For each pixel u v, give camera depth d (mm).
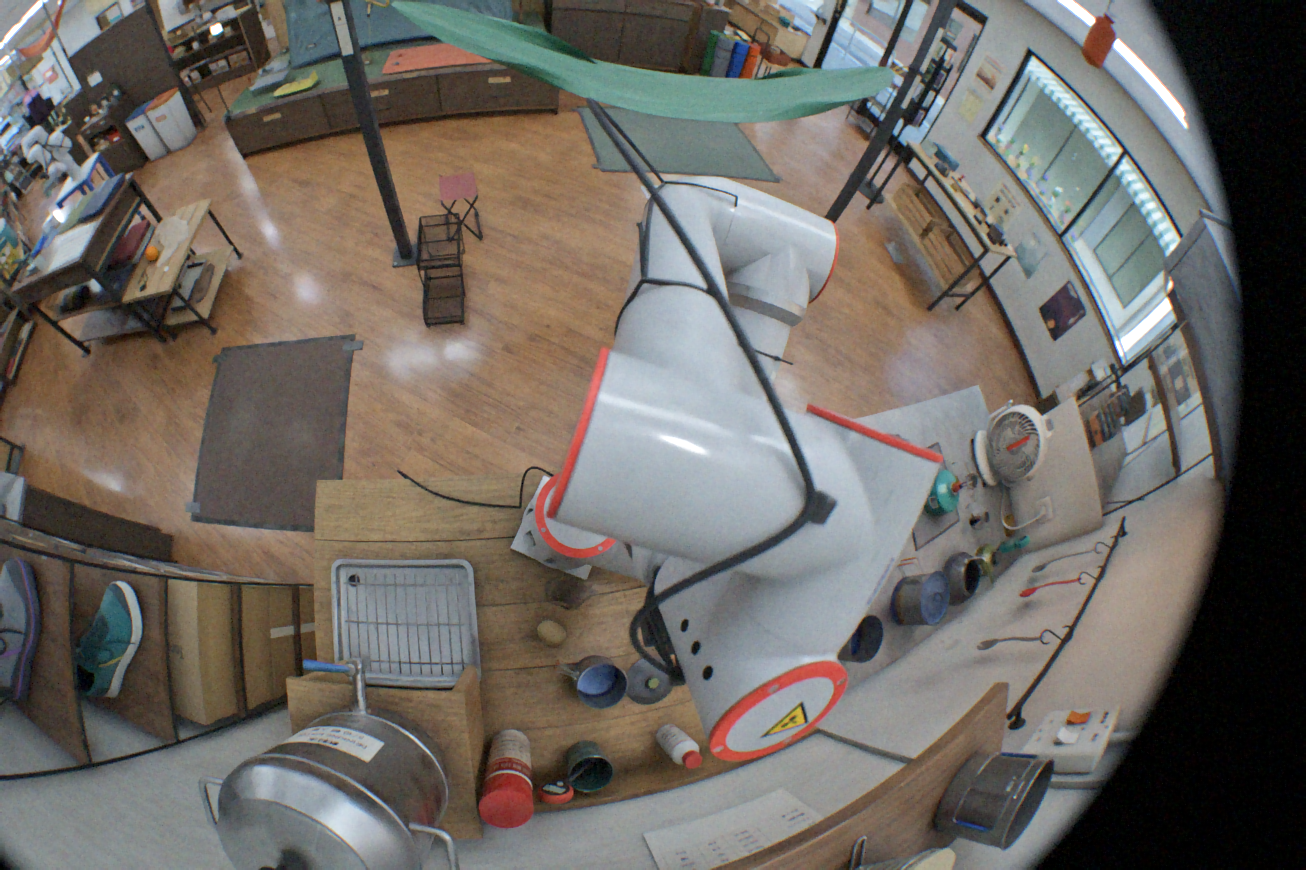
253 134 2512
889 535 119
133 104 2523
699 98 1350
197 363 1801
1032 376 1671
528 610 621
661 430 142
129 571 436
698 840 238
